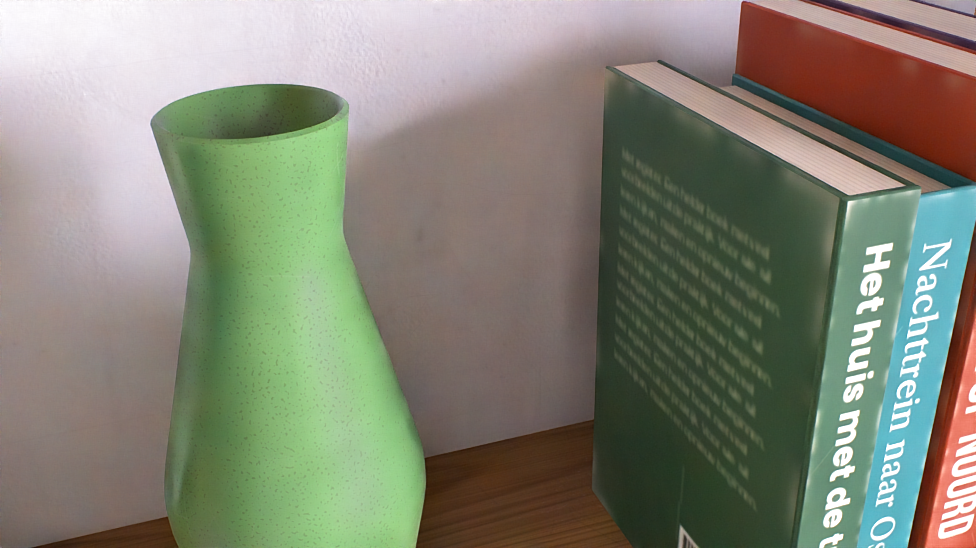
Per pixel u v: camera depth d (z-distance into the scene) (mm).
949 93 284
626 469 411
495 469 467
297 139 273
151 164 379
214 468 306
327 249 299
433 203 424
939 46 309
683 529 370
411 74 398
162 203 386
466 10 395
